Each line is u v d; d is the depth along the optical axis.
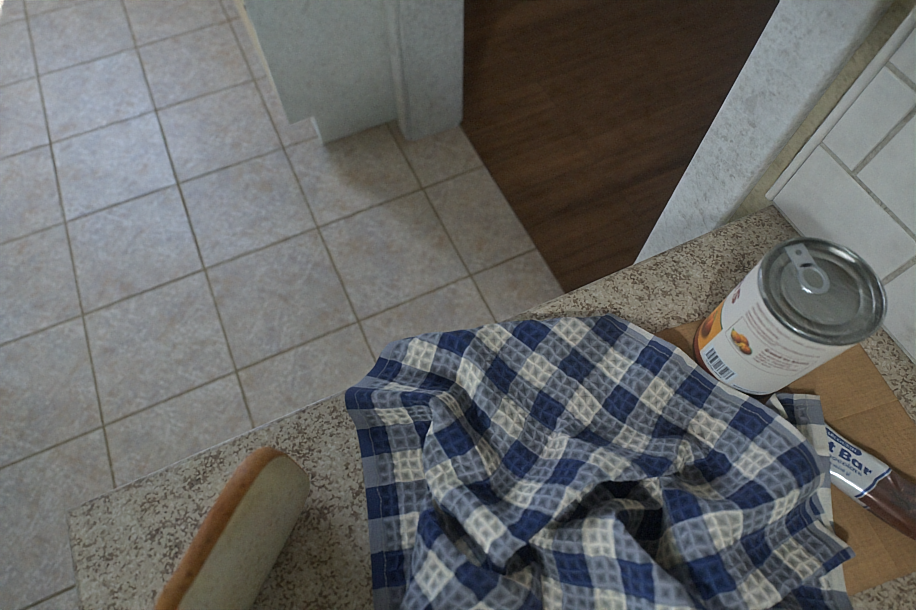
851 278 0.348
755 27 1.972
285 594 0.374
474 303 1.493
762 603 0.335
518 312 1.481
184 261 1.557
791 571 0.351
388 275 1.533
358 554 0.385
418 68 1.519
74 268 1.551
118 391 1.390
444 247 1.573
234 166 1.707
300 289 1.516
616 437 0.408
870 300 0.341
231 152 1.732
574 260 1.551
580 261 1.550
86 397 1.384
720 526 0.346
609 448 0.390
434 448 0.389
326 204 1.641
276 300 1.501
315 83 1.549
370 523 0.391
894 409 0.423
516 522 0.358
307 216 1.623
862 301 0.341
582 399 0.422
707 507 0.353
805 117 0.450
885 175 0.404
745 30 1.966
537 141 1.745
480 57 1.913
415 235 1.591
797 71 0.428
